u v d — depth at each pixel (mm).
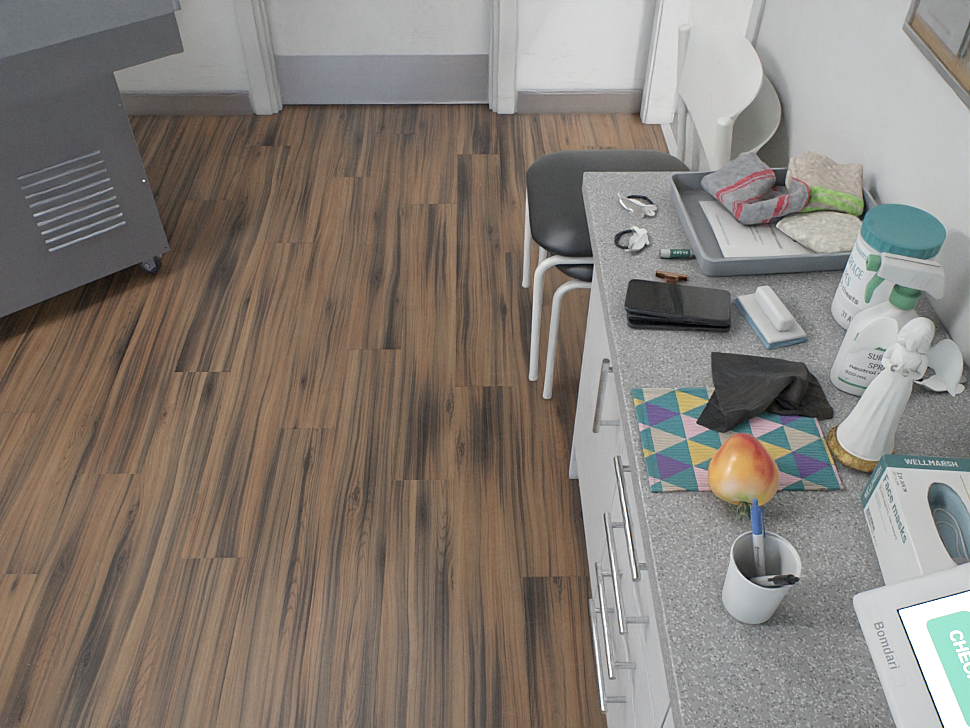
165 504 2135
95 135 2333
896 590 761
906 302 1068
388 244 2886
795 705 875
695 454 1100
